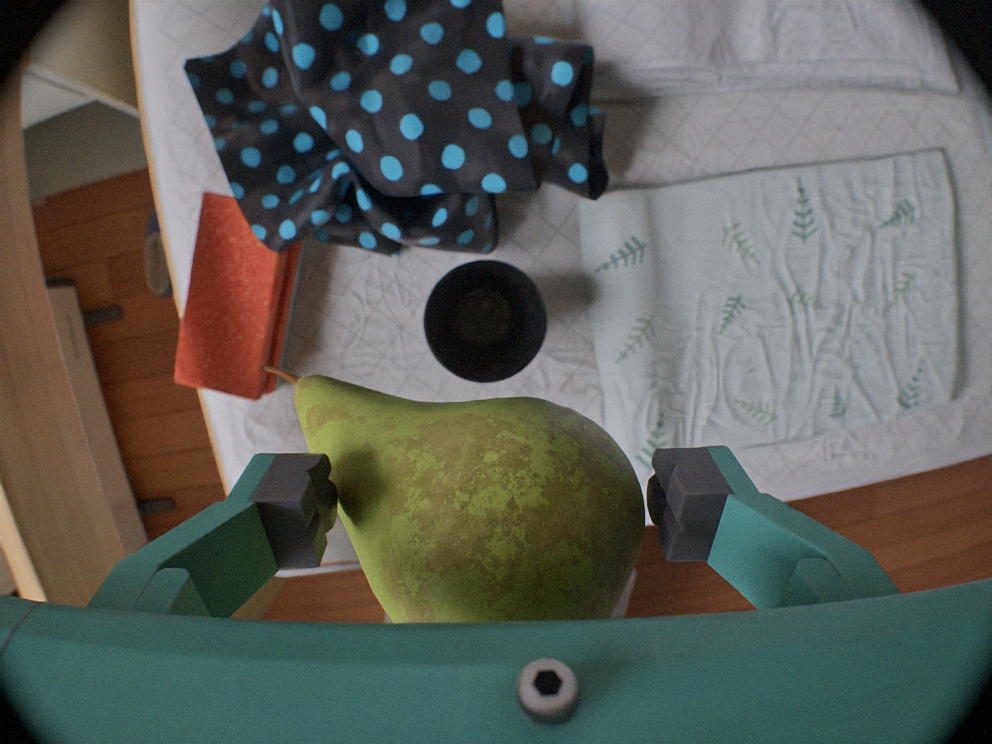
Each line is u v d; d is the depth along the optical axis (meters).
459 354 0.387
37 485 0.276
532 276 0.413
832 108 0.391
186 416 0.955
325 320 0.417
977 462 1.032
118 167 0.802
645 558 1.047
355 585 1.041
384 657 0.053
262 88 0.373
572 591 0.087
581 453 0.095
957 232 0.401
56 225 0.869
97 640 0.053
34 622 0.054
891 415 0.430
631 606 1.071
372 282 0.411
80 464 0.315
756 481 0.456
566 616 0.087
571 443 0.096
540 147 0.306
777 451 0.450
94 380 0.871
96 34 0.501
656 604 1.072
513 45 0.292
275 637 0.055
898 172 0.389
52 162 0.793
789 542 0.079
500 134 0.279
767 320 0.414
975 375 0.444
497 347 0.413
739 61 0.351
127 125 0.788
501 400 0.108
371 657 0.053
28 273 0.287
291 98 0.372
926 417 0.449
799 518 0.081
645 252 0.388
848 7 0.343
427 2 0.276
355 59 0.278
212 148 0.383
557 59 0.291
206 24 0.361
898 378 0.422
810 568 0.071
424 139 0.280
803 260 0.404
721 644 0.053
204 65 0.359
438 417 0.108
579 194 0.370
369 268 0.409
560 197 0.400
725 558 0.092
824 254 0.404
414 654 0.053
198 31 0.362
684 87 0.377
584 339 0.425
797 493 0.470
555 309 0.419
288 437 0.435
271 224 0.344
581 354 0.428
